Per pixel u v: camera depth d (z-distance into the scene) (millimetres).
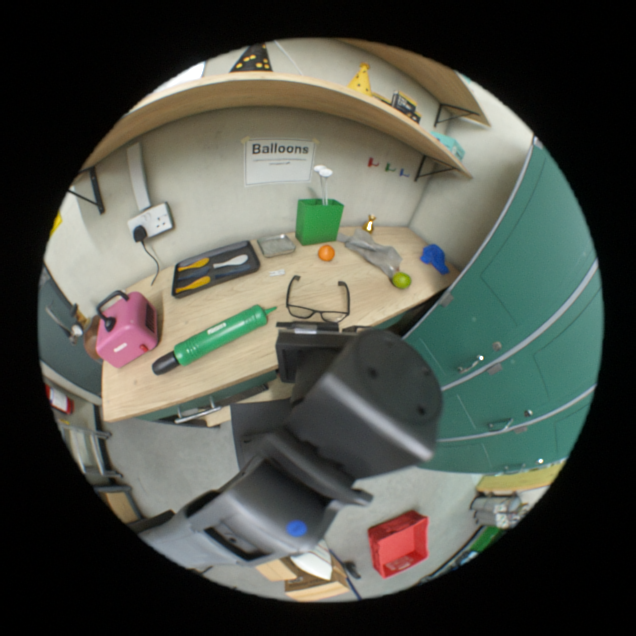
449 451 553
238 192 418
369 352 75
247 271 459
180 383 276
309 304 448
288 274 502
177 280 423
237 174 365
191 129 162
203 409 704
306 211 486
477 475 719
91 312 274
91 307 266
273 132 293
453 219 665
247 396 842
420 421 53
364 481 815
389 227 870
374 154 468
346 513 651
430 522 506
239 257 507
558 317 129
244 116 208
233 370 321
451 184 561
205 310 389
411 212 854
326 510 59
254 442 287
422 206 798
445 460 576
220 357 331
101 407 535
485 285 342
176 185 278
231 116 190
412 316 1213
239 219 500
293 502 56
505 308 296
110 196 129
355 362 67
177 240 417
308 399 64
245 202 460
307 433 74
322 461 76
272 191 474
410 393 64
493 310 336
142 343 256
